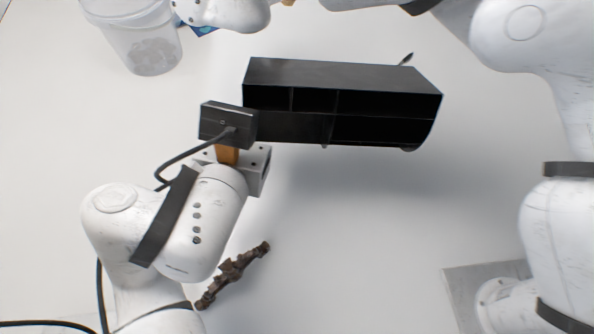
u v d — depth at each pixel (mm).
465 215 648
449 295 567
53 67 854
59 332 535
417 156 717
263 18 457
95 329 537
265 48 888
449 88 815
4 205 661
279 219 645
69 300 571
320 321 554
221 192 381
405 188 678
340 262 603
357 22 942
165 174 695
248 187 453
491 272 581
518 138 740
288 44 896
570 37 252
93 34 918
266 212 652
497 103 791
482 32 289
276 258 607
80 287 582
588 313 271
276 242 622
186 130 752
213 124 391
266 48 888
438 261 604
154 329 247
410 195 670
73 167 704
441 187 679
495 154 719
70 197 669
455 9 397
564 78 277
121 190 341
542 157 715
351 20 946
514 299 476
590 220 250
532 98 799
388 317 557
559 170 279
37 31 924
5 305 567
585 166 264
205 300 542
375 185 682
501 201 663
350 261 604
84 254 611
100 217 320
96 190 341
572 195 263
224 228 361
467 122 763
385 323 552
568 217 261
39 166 706
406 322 553
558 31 253
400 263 602
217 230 350
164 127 757
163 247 321
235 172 414
